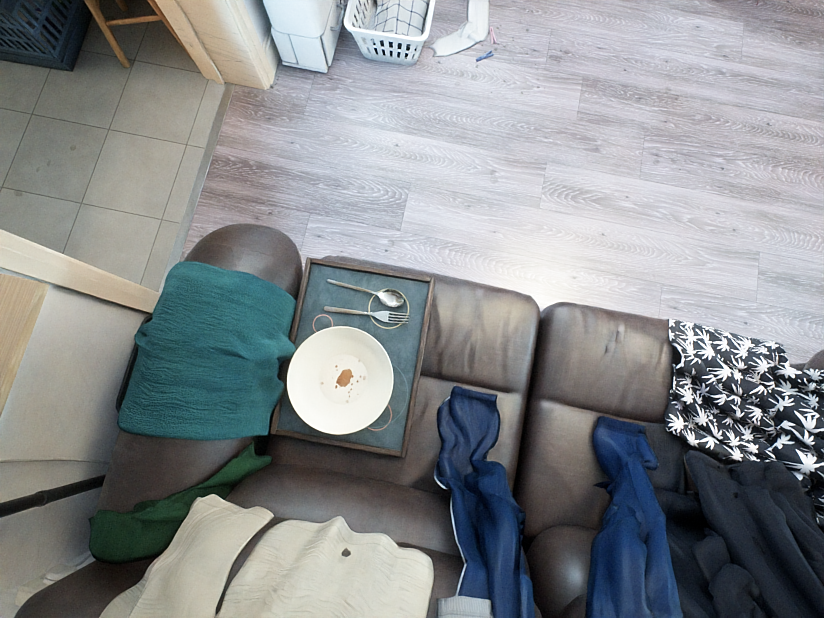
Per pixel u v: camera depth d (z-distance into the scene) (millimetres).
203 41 1424
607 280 1487
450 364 969
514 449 949
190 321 789
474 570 609
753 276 1494
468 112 1601
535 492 930
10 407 831
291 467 845
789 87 1631
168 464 752
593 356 968
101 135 1571
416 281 952
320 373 920
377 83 1620
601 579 644
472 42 1650
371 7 1664
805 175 1565
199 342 782
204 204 1526
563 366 975
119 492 748
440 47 1645
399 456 891
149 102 1597
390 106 1603
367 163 1560
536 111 1604
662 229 1523
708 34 1670
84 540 1120
